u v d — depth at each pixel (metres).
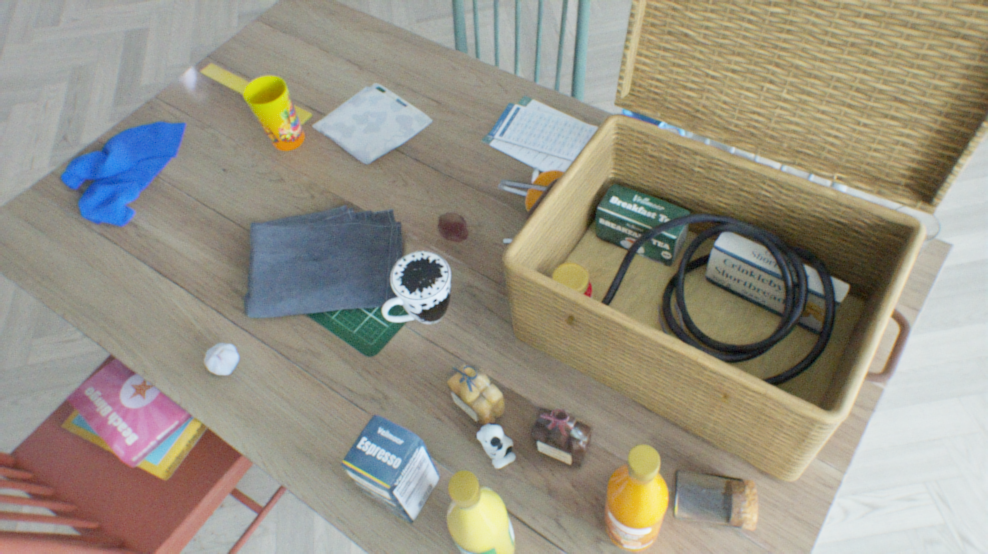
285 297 1.168
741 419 0.900
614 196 1.143
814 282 1.005
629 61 1.039
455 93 1.463
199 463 1.377
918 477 1.686
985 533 1.614
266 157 1.409
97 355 2.081
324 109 1.470
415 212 1.294
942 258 1.139
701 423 0.973
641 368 0.951
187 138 1.456
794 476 0.945
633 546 0.905
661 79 1.054
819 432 0.820
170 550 1.332
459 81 1.482
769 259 1.033
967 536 1.612
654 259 1.153
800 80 0.944
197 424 1.381
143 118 1.501
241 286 1.235
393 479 0.864
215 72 1.560
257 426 1.084
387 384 1.102
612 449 1.012
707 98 1.031
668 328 1.090
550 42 2.682
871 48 0.877
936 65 0.852
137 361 1.169
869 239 0.989
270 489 1.808
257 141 1.434
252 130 1.453
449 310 1.168
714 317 1.092
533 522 0.966
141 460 1.335
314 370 1.129
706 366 0.847
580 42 1.688
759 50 0.951
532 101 1.424
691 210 1.149
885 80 0.889
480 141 1.380
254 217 1.321
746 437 0.929
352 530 0.984
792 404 0.807
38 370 2.071
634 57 1.050
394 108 1.441
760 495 0.961
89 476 1.385
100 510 1.346
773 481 0.969
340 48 1.576
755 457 0.958
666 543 0.937
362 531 0.982
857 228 0.986
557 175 1.239
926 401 1.783
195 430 1.382
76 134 2.620
